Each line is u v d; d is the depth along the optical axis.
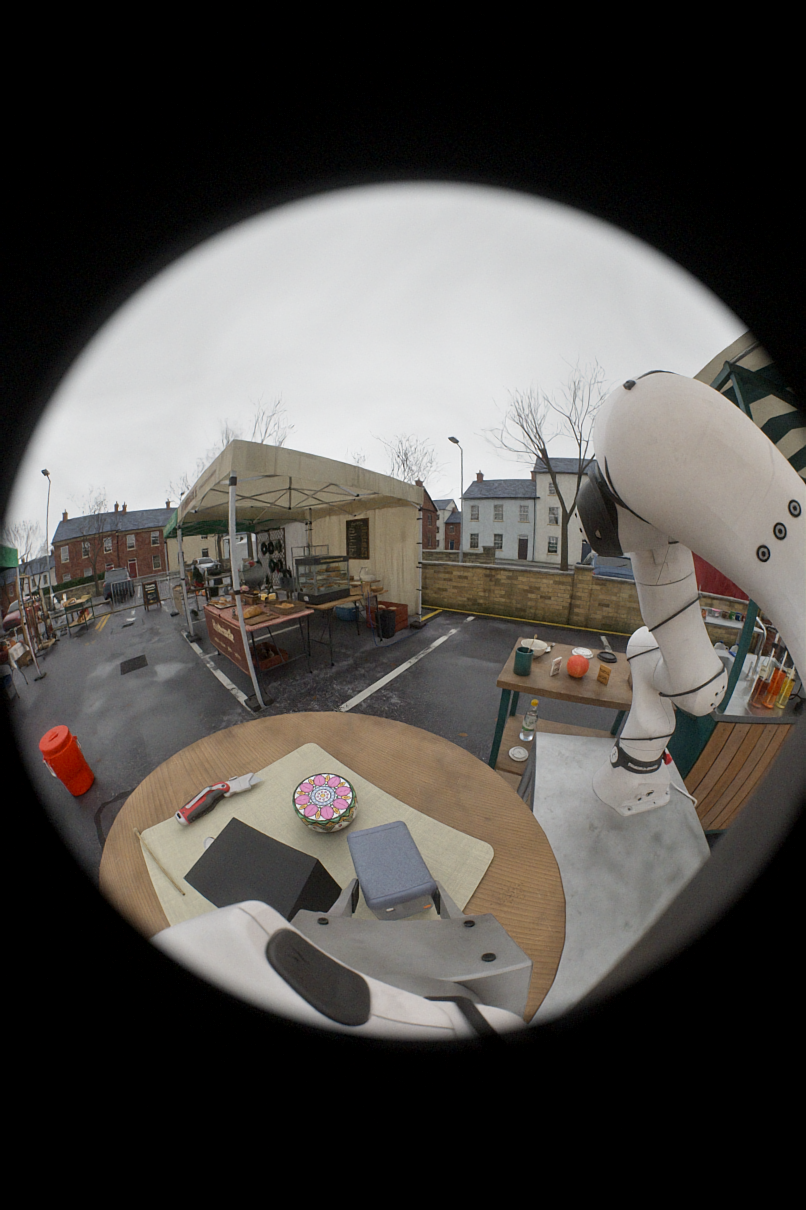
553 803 0.419
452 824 0.273
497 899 0.159
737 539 0.058
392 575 4.554
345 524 4.876
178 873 0.104
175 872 0.103
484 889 0.175
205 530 5.362
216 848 0.117
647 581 0.293
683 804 0.285
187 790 0.238
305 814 0.235
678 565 0.244
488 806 0.299
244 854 0.123
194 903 0.079
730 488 0.052
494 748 0.899
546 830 0.357
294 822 0.249
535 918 0.125
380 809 0.293
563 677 0.800
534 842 0.229
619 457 0.102
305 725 0.468
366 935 0.056
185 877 0.073
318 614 5.068
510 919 0.131
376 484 2.925
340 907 0.091
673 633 0.276
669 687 0.294
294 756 0.375
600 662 0.887
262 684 2.149
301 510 5.080
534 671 0.857
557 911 0.126
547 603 4.452
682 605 0.257
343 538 4.987
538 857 0.205
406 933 0.061
